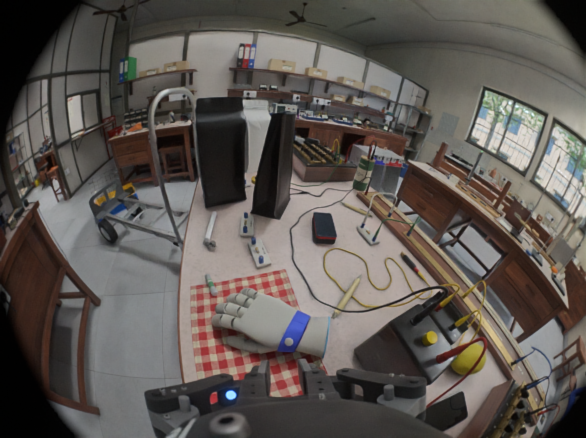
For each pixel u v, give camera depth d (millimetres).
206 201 533
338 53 2247
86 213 1229
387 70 2668
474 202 1151
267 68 2057
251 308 267
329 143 2589
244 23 2977
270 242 478
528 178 1716
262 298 288
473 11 798
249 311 262
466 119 2621
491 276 973
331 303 366
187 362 210
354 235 560
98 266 879
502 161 2137
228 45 1659
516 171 1912
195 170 2438
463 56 2063
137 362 554
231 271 384
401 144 3101
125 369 478
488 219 984
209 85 1940
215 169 487
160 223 1464
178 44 1329
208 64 1732
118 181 1186
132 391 400
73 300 546
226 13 2522
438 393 206
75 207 1218
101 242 1057
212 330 269
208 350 239
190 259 381
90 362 347
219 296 327
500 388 150
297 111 2513
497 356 234
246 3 2158
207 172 481
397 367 183
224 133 443
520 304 704
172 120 1924
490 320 320
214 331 269
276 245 474
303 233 529
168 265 1150
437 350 167
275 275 397
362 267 461
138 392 418
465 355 223
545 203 1450
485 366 231
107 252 1015
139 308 816
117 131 2409
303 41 1970
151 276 1030
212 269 376
